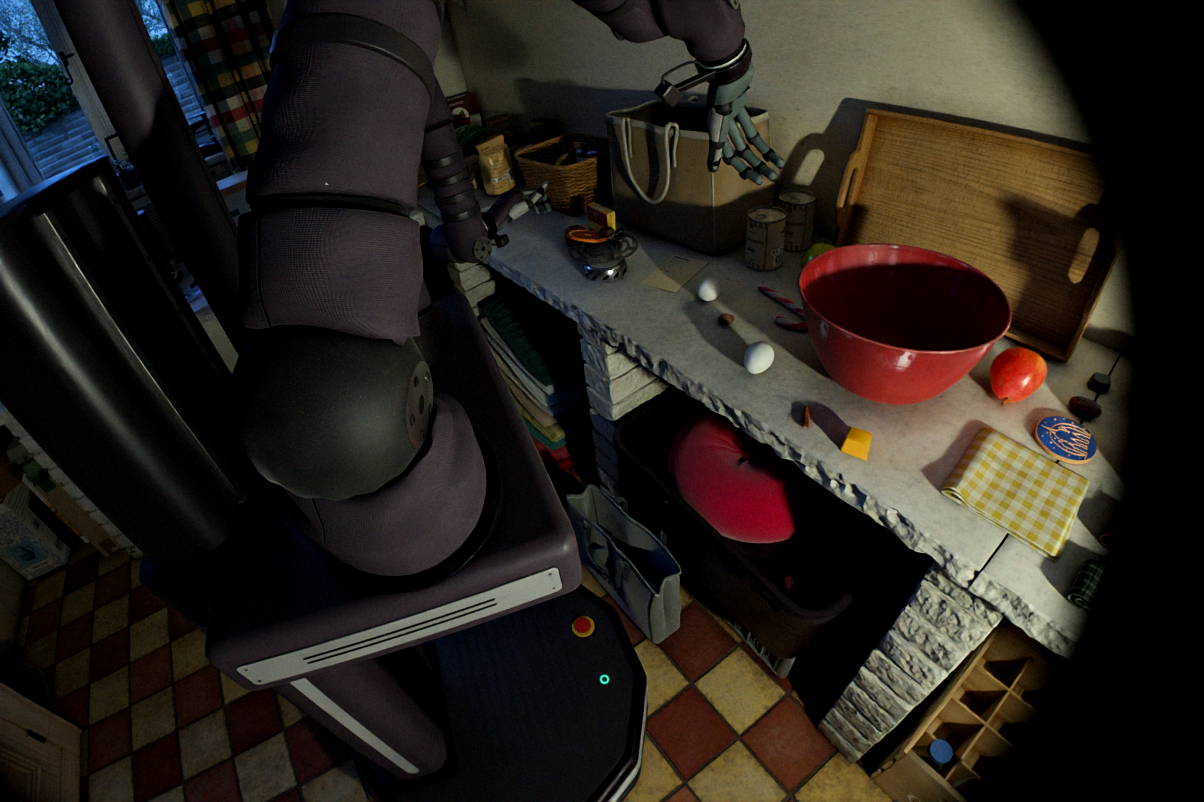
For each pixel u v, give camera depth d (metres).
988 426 0.611
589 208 1.274
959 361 0.553
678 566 1.109
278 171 0.245
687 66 1.178
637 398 1.236
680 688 1.136
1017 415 0.609
